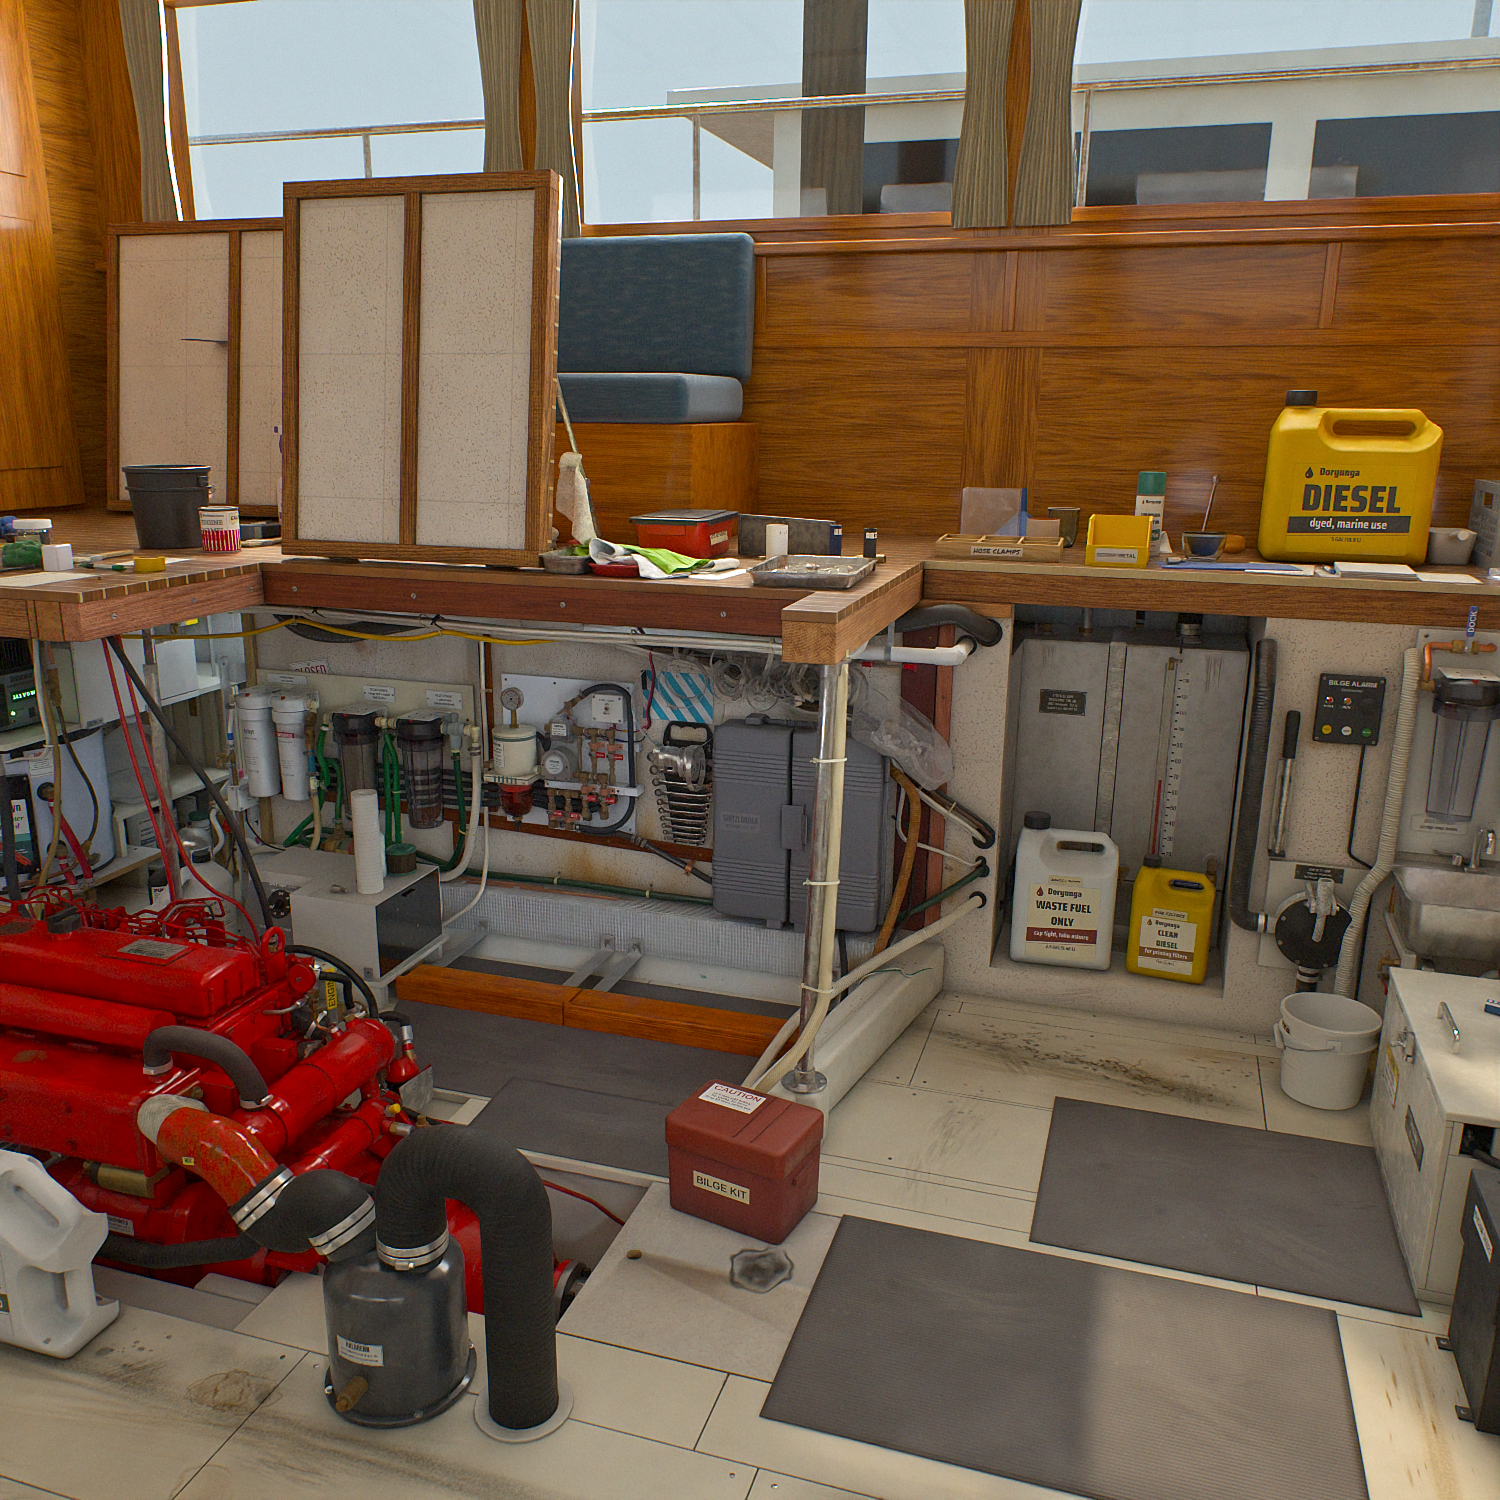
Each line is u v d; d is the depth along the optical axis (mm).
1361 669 2800
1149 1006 3132
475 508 2773
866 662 3073
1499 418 3123
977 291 3411
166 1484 1765
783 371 3618
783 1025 2981
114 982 2327
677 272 3550
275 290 3794
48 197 3933
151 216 4059
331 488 2873
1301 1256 2260
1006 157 3280
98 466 4253
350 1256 1886
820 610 2269
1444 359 3127
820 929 2474
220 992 2307
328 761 3597
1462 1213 2097
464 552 2779
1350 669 2807
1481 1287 1894
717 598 2568
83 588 2447
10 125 3777
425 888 3309
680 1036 2977
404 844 3336
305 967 2396
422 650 3502
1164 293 3277
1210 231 3172
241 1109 2181
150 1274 2417
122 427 4001
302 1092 2258
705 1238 2298
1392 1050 2514
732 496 3501
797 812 3125
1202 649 3182
